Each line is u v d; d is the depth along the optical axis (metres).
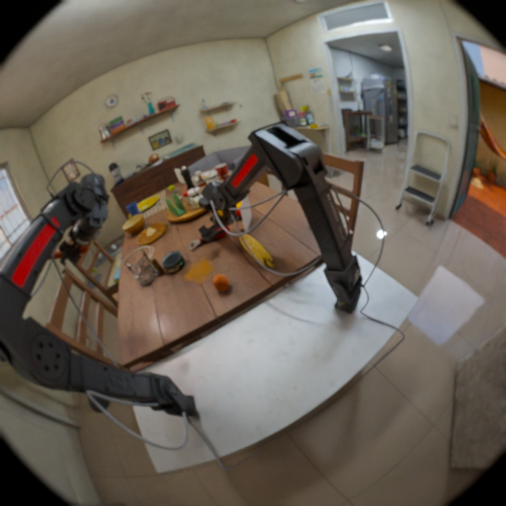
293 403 0.318
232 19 1.149
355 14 0.876
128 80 1.537
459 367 0.548
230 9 0.897
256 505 0.341
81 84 1.112
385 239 1.551
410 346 0.848
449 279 1.049
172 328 0.479
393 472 0.314
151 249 0.805
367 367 0.859
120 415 0.781
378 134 3.807
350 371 0.340
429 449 0.315
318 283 0.540
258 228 0.741
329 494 0.337
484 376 0.305
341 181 2.547
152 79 1.717
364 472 0.389
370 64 2.981
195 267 0.649
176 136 2.413
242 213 0.670
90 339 1.319
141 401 0.237
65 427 0.468
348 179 2.565
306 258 0.576
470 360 0.474
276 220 0.756
